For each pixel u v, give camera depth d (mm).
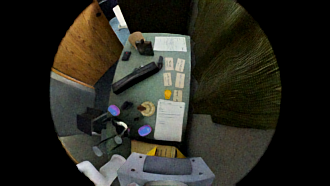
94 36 675
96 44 795
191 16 575
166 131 437
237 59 68
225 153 129
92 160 436
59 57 350
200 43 179
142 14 610
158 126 443
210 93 115
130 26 767
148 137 434
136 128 444
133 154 131
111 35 880
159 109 460
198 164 108
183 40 545
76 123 757
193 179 69
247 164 52
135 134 438
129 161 104
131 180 66
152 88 484
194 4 419
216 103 110
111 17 1592
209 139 222
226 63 89
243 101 59
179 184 60
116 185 272
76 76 817
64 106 549
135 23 729
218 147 164
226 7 55
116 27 1591
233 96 71
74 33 372
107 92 1270
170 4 485
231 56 78
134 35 451
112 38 935
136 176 70
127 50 539
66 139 414
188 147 405
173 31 841
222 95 87
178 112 454
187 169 87
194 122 398
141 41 389
